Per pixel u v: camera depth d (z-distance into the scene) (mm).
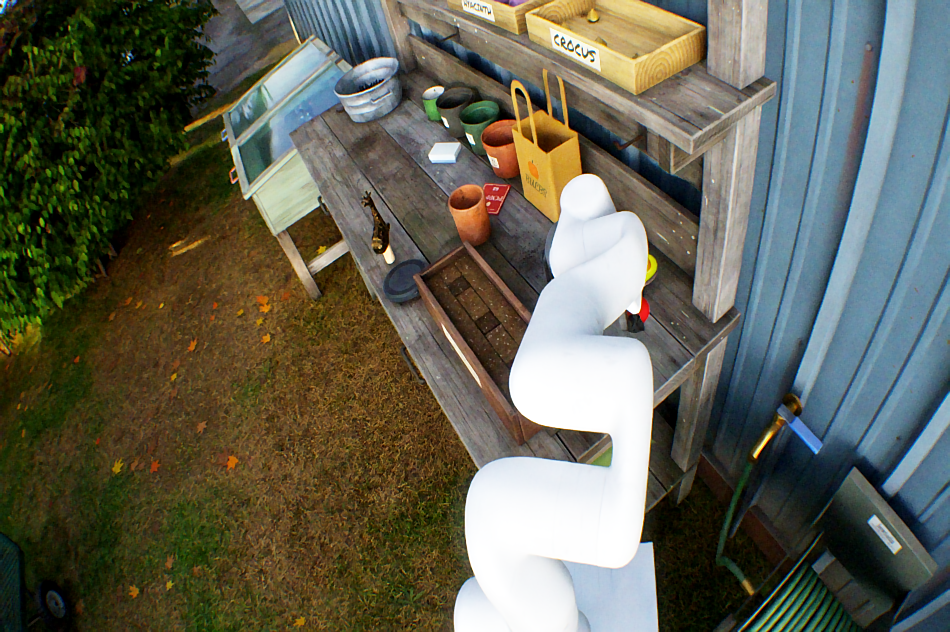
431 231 1417
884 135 569
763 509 1421
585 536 438
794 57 684
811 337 915
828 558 1124
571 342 492
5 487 2549
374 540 1881
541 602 476
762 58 662
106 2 2629
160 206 4116
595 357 473
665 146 699
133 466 2381
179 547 2031
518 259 1273
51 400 2945
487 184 1475
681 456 1472
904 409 753
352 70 1974
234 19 7991
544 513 452
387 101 1867
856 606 1093
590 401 468
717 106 658
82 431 2648
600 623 891
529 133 1304
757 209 946
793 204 847
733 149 748
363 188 1632
